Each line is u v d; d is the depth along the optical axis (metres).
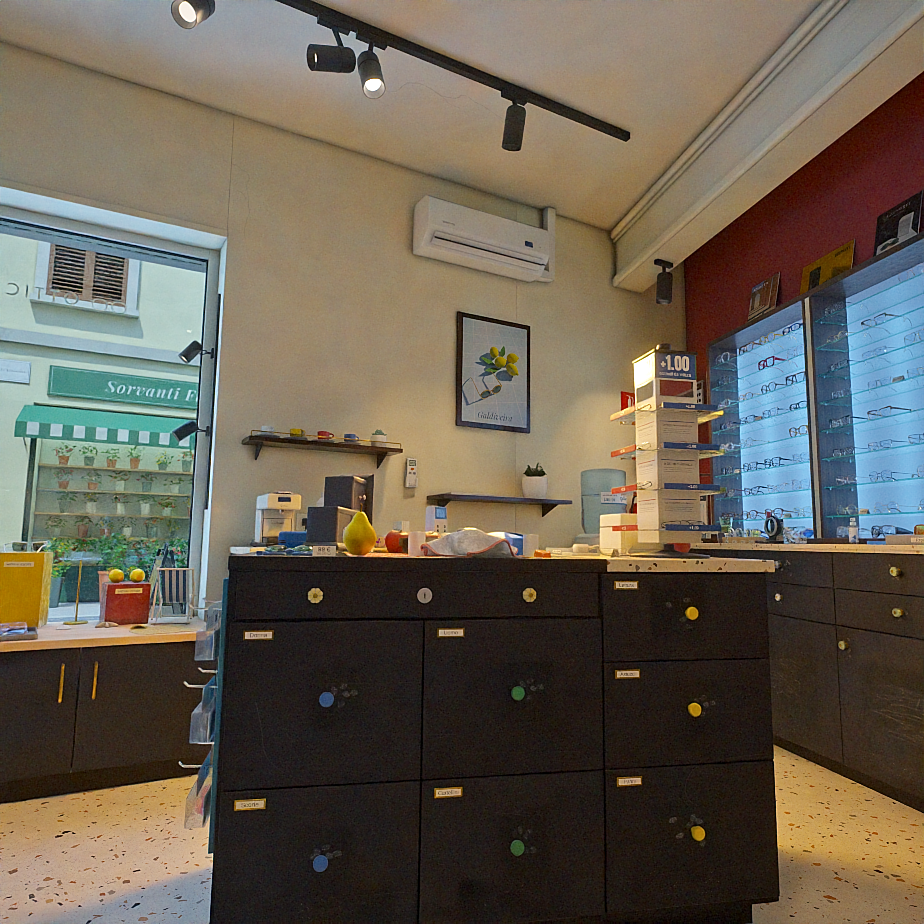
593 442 4.241
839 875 1.880
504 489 3.873
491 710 1.504
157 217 3.073
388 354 3.594
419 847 1.453
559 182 3.901
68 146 2.931
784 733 2.937
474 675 1.506
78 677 2.463
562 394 4.157
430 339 3.732
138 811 2.255
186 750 2.561
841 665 2.628
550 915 1.476
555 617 1.578
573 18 2.680
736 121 3.174
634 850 1.530
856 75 2.441
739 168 3.084
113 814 2.228
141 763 2.526
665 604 1.617
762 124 2.976
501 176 3.845
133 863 1.895
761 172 3.081
